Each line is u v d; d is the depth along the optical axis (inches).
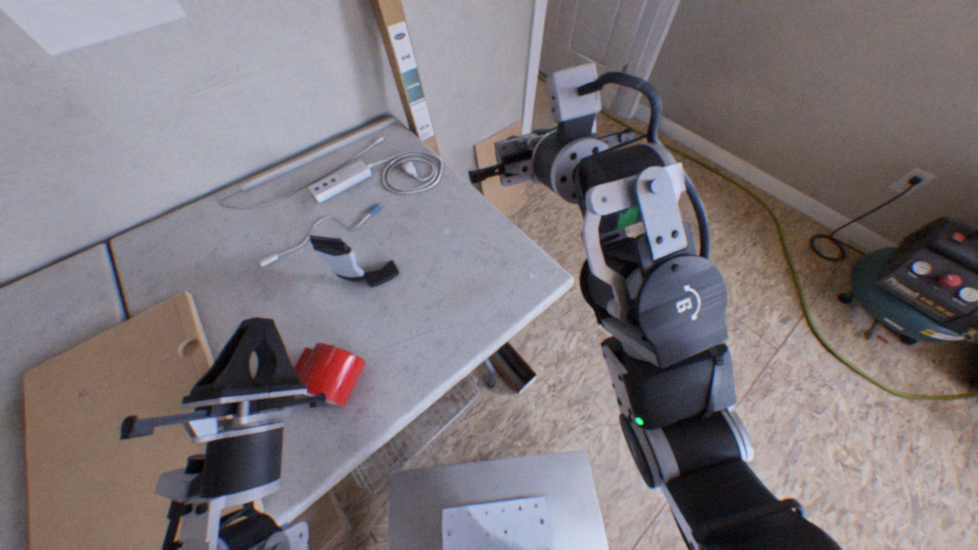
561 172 11.13
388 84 39.44
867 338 54.54
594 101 10.48
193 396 11.05
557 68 93.84
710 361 9.35
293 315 26.66
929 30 47.39
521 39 48.03
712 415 10.52
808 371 52.92
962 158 51.15
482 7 40.83
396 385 23.80
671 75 76.98
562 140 11.20
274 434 11.79
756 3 59.64
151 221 31.87
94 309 26.86
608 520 42.66
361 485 44.55
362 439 21.95
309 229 31.36
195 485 11.45
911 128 53.48
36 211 27.07
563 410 49.66
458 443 47.26
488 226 31.65
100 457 20.70
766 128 68.35
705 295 8.76
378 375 24.17
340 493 44.06
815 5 54.39
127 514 19.18
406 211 32.61
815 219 69.73
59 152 25.76
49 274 28.60
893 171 57.60
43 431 21.46
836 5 52.70
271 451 11.55
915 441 47.67
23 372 24.17
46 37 21.98
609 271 8.95
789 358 54.03
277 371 13.07
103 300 27.30
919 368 53.26
